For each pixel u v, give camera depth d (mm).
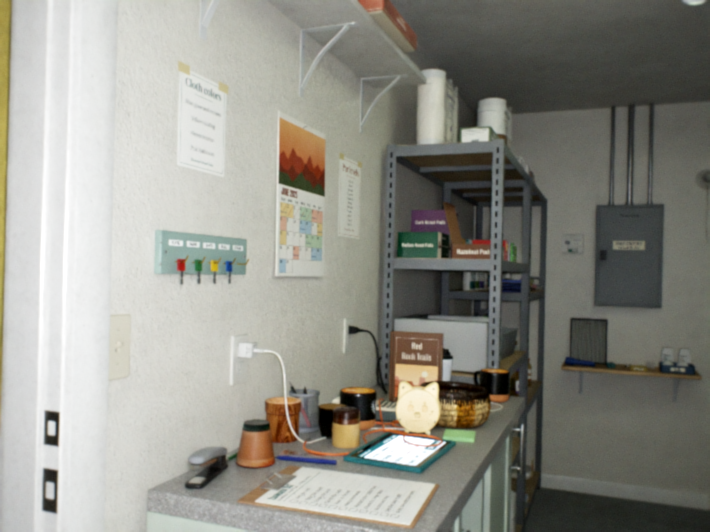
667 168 3830
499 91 3655
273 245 1691
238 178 1524
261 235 1631
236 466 1360
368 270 2374
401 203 2738
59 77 1049
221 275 1465
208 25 1398
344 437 1517
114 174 1141
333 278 2070
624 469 3893
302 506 1125
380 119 2464
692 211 3778
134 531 1209
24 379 1054
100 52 1080
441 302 3336
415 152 2427
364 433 1666
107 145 1099
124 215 1166
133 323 1195
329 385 2057
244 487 1230
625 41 2839
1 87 1287
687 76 3305
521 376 3185
